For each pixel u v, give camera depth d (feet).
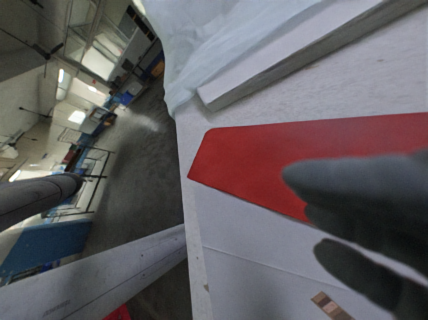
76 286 0.797
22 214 0.416
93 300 0.794
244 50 0.695
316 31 0.487
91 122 21.816
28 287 0.722
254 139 0.557
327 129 0.404
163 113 7.052
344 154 0.356
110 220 5.469
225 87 0.711
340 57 0.485
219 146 0.671
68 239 5.794
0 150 6.439
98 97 26.024
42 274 0.826
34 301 0.674
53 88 14.468
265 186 0.447
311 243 0.329
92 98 26.265
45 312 0.661
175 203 3.410
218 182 0.577
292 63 0.563
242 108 0.698
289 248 0.351
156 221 3.580
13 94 11.169
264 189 0.444
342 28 0.453
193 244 0.536
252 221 0.435
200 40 1.155
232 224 0.472
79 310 0.734
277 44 0.594
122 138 10.842
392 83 0.363
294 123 0.476
